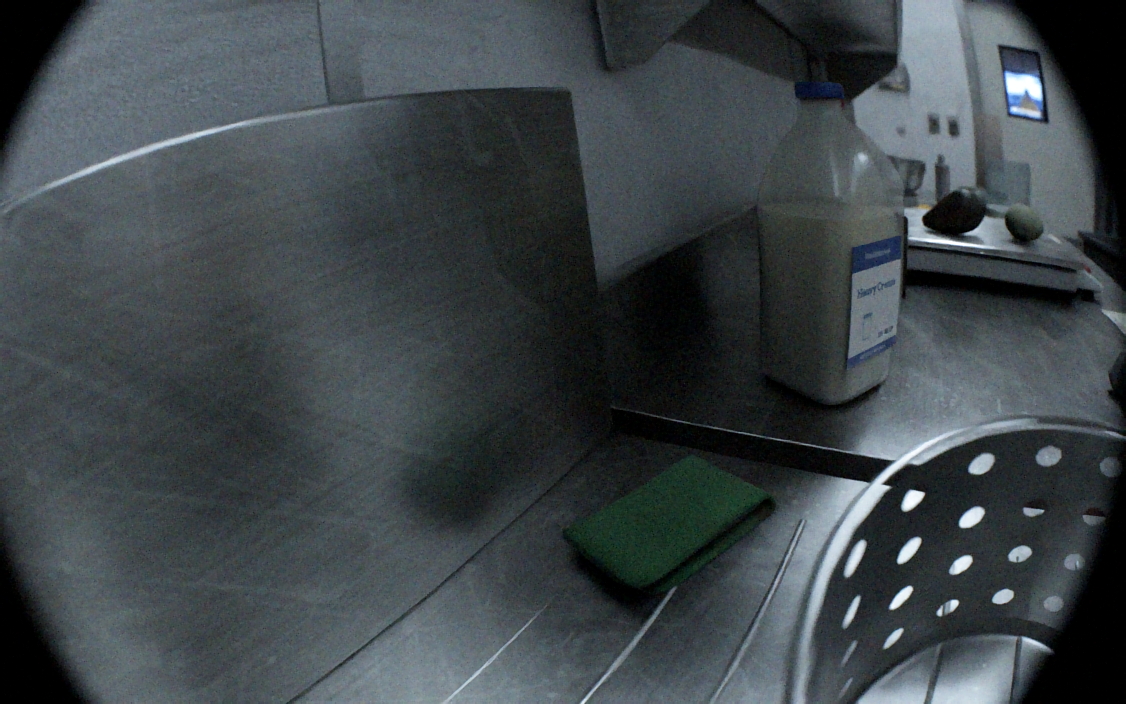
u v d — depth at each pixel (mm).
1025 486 146
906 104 2282
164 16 154
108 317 131
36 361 108
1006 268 536
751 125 794
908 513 150
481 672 217
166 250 146
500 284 287
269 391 188
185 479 160
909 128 2335
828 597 117
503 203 280
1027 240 541
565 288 334
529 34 355
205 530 167
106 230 125
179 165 144
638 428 433
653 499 302
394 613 250
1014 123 1909
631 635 228
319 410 208
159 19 153
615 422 446
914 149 2368
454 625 247
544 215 309
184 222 150
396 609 251
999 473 151
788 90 1027
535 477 334
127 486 139
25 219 97
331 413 213
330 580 217
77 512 121
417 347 248
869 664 158
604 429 394
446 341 262
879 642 157
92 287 124
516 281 297
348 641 226
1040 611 136
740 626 219
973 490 154
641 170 508
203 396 165
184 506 159
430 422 259
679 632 225
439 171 242
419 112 226
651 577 244
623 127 473
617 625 236
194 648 157
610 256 480
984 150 2062
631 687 199
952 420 324
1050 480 139
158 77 164
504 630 242
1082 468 127
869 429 343
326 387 210
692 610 236
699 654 209
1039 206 1992
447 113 240
